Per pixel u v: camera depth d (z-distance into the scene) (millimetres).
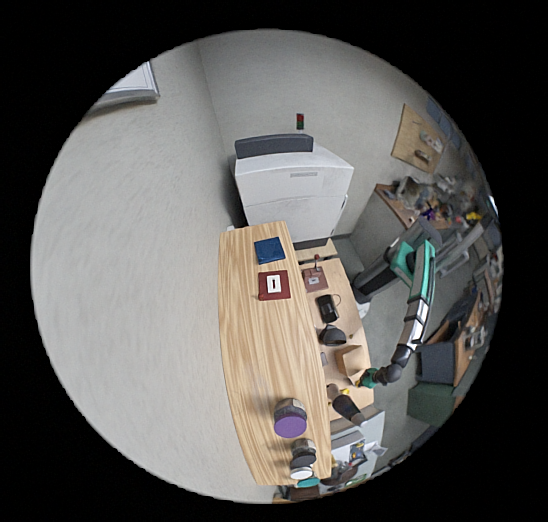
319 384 227
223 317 326
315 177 418
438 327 892
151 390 75
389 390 767
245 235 444
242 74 231
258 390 234
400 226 851
